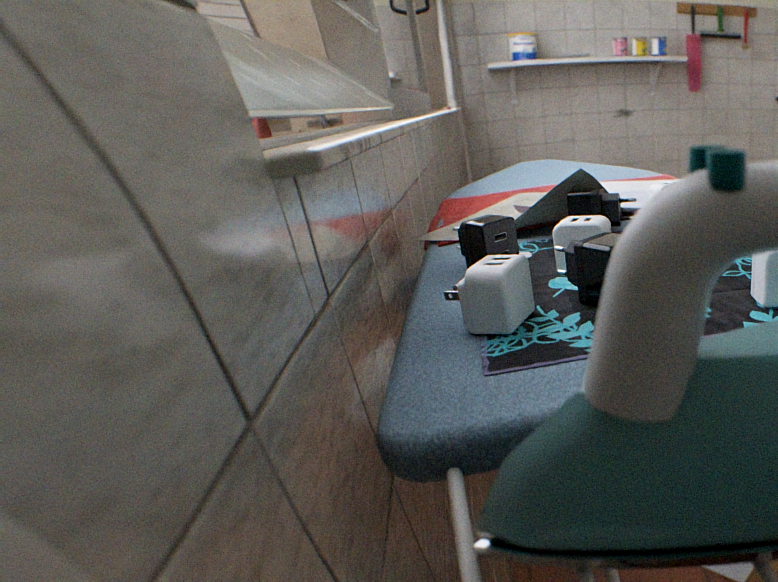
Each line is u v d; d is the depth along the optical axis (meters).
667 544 0.203
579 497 0.193
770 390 0.187
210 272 0.174
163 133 0.159
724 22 2.693
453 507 0.236
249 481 0.180
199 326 0.163
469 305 0.332
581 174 0.526
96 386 0.118
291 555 0.201
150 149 0.152
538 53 2.501
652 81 2.762
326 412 0.277
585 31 2.510
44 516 0.101
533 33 2.294
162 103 0.162
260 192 0.222
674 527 0.199
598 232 0.419
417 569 0.406
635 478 0.190
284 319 0.236
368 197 0.442
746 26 2.699
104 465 0.116
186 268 0.160
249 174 0.213
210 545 0.148
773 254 0.352
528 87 2.579
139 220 0.142
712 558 0.204
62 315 0.113
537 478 0.192
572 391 0.284
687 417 0.187
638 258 0.160
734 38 2.712
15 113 0.116
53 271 0.114
